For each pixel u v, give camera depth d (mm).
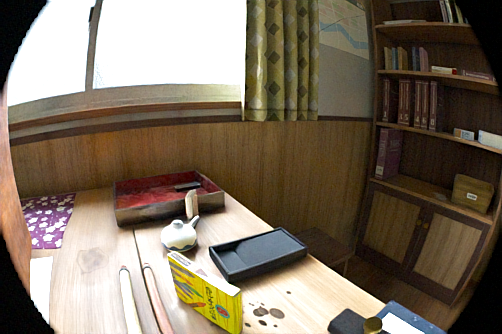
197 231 413
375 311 211
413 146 1221
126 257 311
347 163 1177
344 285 269
